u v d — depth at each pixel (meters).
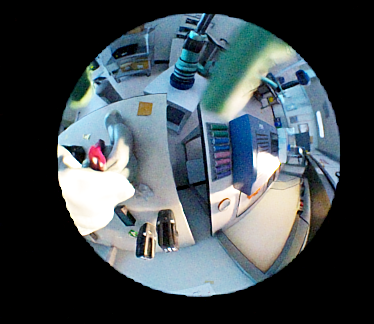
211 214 0.267
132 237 0.120
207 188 0.266
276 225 0.193
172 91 0.358
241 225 0.332
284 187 0.488
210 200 0.259
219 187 0.270
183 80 0.308
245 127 0.197
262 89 1.567
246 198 0.362
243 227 0.310
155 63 0.717
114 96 0.350
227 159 0.251
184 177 1.126
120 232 0.105
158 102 0.177
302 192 0.191
